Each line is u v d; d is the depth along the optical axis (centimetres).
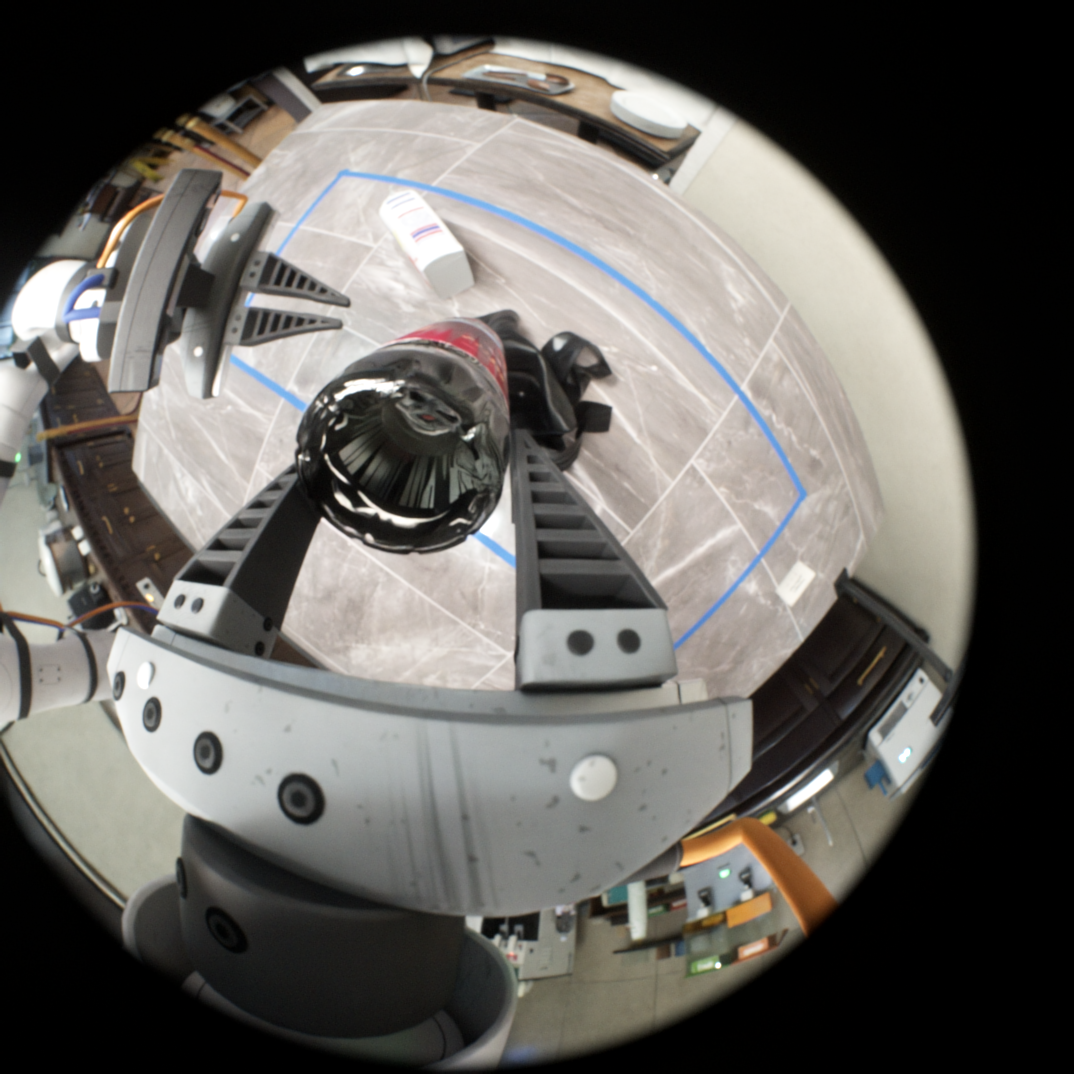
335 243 34.8
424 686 5.2
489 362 9.4
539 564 5.7
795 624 43.5
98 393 125.1
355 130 19.8
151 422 55.2
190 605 5.6
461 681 63.3
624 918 64.0
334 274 37.5
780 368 28.3
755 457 36.0
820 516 34.7
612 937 65.6
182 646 5.7
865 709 29.7
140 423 56.2
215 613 5.5
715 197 16.6
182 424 53.5
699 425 37.2
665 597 48.5
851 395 24.6
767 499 37.7
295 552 8.6
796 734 53.7
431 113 17.2
